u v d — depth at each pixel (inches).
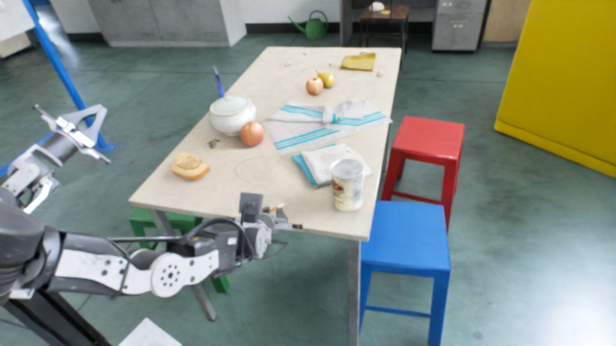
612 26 64.35
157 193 40.50
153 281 18.54
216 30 157.76
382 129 46.25
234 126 45.89
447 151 60.28
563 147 81.10
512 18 125.68
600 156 75.69
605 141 73.67
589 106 73.20
